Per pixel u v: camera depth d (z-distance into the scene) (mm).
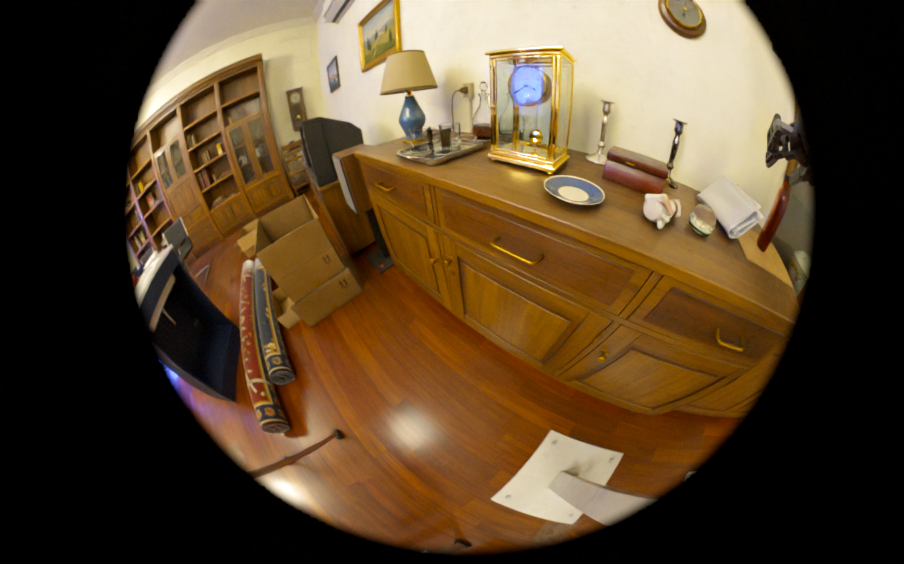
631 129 516
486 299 631
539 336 530
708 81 228
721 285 129
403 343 904
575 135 671
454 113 1011
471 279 633
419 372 769
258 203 2086
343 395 591
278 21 1209
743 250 149
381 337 923
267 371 494
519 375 741
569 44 505
